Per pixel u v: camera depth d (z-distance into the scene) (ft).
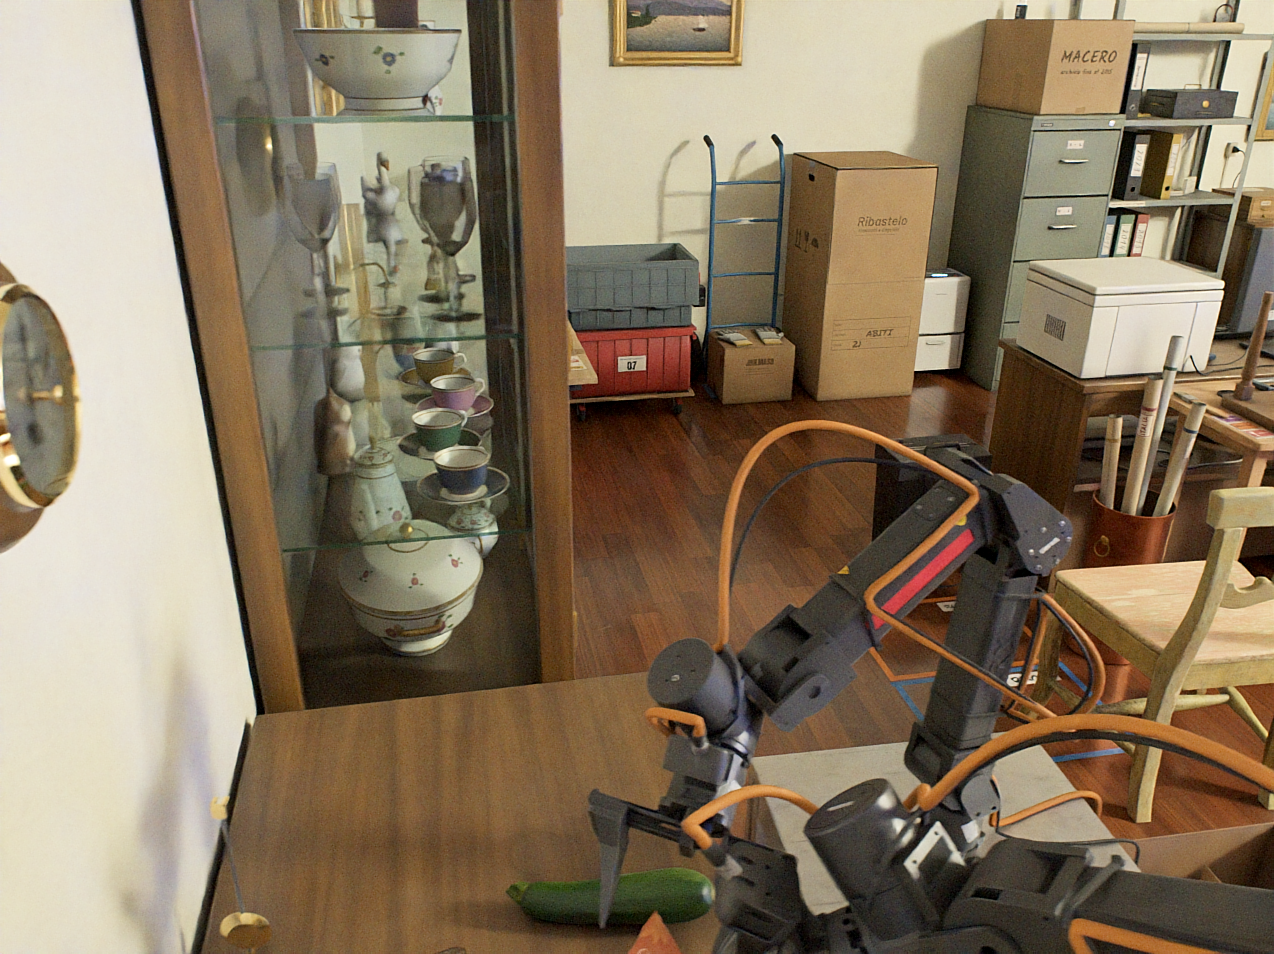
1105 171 15.772
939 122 17.065
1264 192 17.766
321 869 3.488
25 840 2.094
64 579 2.409
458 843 3.601
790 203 16.962
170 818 3.103
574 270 14.558
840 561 11.605
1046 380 10.696
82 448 2.593
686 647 2.732
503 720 4.233
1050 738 1.719
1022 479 11.285
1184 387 9.960
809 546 11.931
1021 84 15.635
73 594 2.458
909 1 16.184
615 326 15.069
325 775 3.920
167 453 3.377
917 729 3.343
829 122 16.703
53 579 2.343
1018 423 11.280
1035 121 15.228
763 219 16.268
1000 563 2.992
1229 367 10.547
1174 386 9.986
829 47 16.225
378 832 3.647
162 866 2.988
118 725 2.704
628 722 4.226
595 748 4.074
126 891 2.669
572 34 15.407
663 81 15.936
